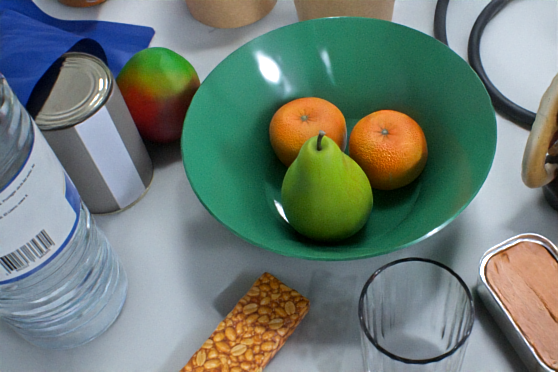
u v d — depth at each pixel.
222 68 0.541
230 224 0.456
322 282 0.510
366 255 0.434
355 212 0.485
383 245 0.464
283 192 0.490
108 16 0.694
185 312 0.500
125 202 0.550
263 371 0.472
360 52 0.573
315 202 0.470
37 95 0.484
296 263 0.520
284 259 0.523
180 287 0.512
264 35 0.557
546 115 0.469
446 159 0.529
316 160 0.451
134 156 0.533
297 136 0.529
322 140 0.457
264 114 0.567
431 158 0.548
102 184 0.522
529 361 0.455
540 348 0.448
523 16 0.667
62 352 0.486
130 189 0.544
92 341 0.490
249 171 0.546
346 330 0.487
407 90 0.567
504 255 0.490
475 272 0.509
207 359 0.463
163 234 0.540
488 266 0.484
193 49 0.660
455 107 0.534
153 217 0.550
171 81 0.533
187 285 0.513
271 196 0.550
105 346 0.488
